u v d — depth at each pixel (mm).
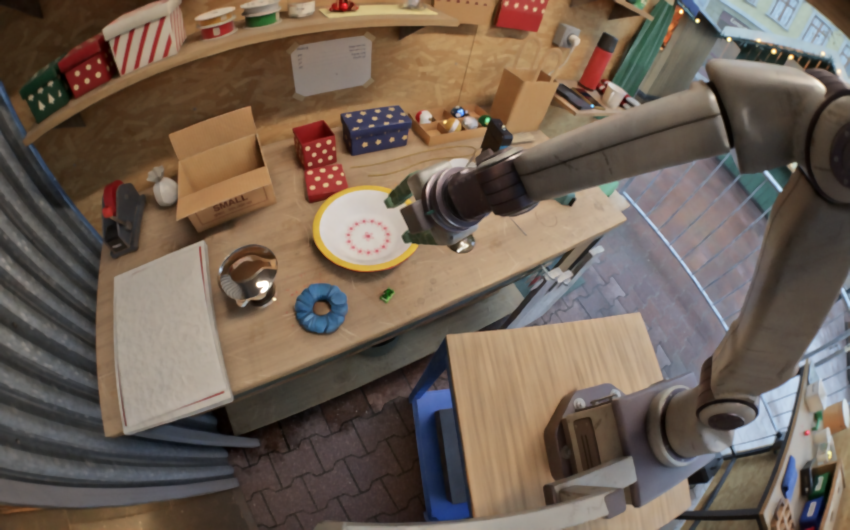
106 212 394
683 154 127
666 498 460
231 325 491
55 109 239
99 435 378
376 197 657
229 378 443
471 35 764
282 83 638
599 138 156
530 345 620
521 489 463
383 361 1197
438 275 621
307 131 706
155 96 461
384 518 1011
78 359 413
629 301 1802
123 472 393
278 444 1092
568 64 1022
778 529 327
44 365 285
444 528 193
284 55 579
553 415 541
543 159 187
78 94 261
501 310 1407
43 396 252
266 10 394
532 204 230
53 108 234
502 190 228
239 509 895
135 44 276
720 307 1961
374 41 663
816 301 110
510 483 468
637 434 335
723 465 1193
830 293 99
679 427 293
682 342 1704
